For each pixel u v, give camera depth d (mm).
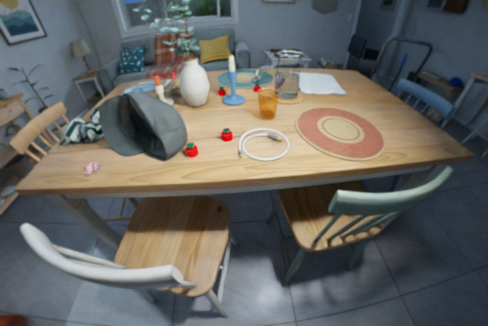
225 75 1036
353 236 631
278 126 638
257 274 944
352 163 497
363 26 3788
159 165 515
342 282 872
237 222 1196
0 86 1306
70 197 553
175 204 773
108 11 2333
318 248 612
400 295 780
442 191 1249
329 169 484
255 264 987
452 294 733
